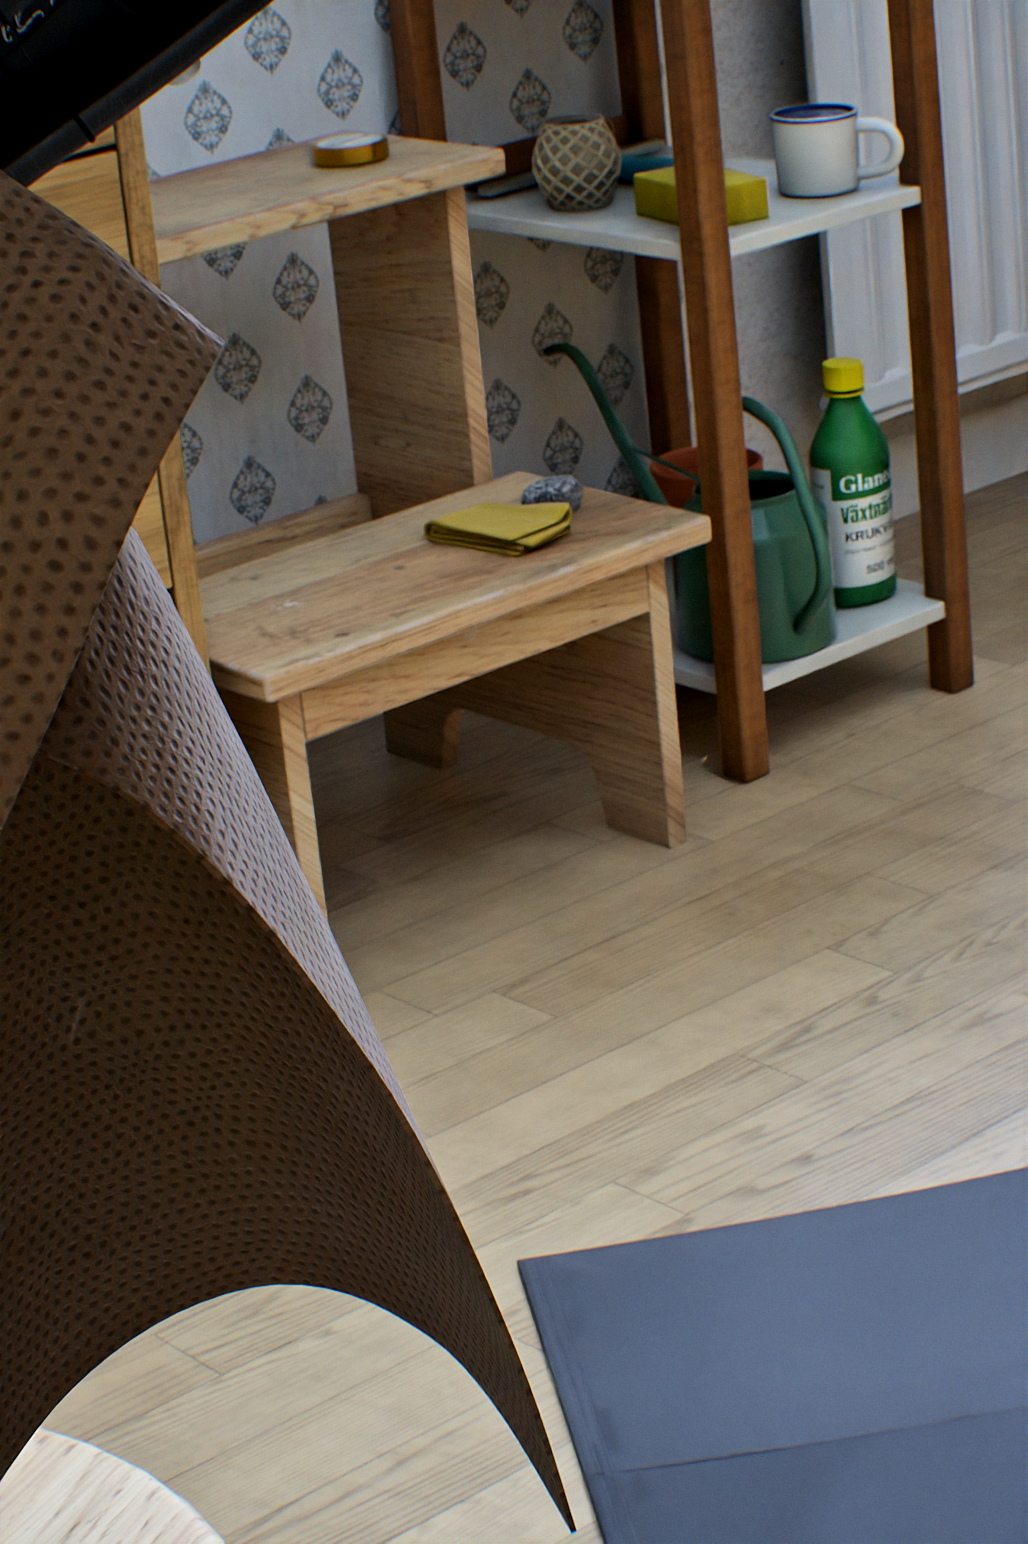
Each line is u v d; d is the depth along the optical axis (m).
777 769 2.633
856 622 2.693
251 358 2.672
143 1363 1.885
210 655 2.239
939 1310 1.847
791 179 2.587
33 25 0.331
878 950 2.306
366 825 2.606
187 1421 1.823
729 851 2.491
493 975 2.329
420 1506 1.725
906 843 2.473
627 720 2.497
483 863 2.514
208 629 2.290
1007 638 2.861
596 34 2.831
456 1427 1.794
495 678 2.605
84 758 0.319
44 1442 0.973
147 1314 0.431
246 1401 1.838
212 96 2.591
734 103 2.952
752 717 2.597
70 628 0.302
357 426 2.642
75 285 0.308
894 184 2.611
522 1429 0.399
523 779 2.664
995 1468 1.695
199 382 0.310
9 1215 0.407
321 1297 1.938
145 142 2.560
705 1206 1.996
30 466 0.303
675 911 2.400
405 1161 0.391
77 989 0.399
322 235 2.691
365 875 2.514
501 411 2.855
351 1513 1.725
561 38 2.807
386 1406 1.820
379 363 2.595
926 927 2.333
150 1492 0.944
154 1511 0.935
